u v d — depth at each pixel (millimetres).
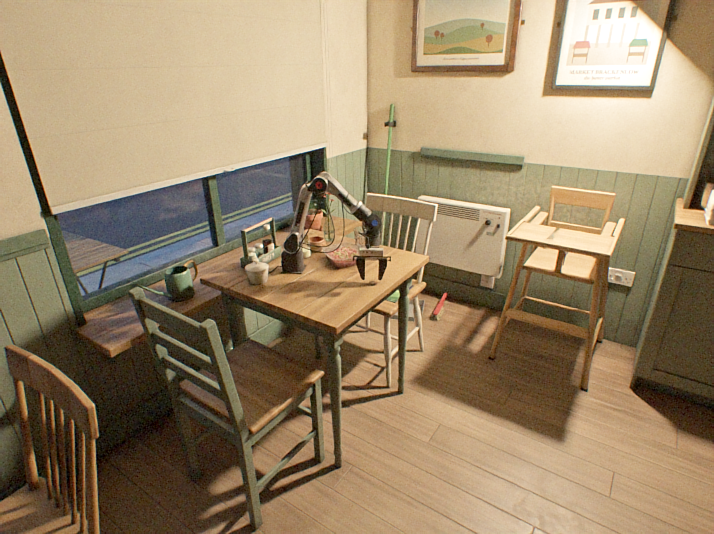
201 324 1218
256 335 2577
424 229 2995
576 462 1860
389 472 1831
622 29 2098
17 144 1433
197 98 1916
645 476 1792
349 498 1725
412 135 2906
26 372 1138
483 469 1836
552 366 2444
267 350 1852
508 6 2329
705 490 1730
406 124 2902
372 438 1998
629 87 2154
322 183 1655
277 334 2736
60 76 1476
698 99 2042
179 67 1816
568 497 1712
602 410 2132
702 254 1883
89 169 1614
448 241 2925
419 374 2401
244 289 1718
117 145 1678
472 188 2803
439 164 2871
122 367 1921
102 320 1773
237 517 1661
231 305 1858
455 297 3145
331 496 1734
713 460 1857
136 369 1980
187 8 1792
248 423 1477
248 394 1607
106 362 1854
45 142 1481
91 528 1060
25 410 1209
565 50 2255
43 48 1421
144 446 1979
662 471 1813
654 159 2216
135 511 1690
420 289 2350
